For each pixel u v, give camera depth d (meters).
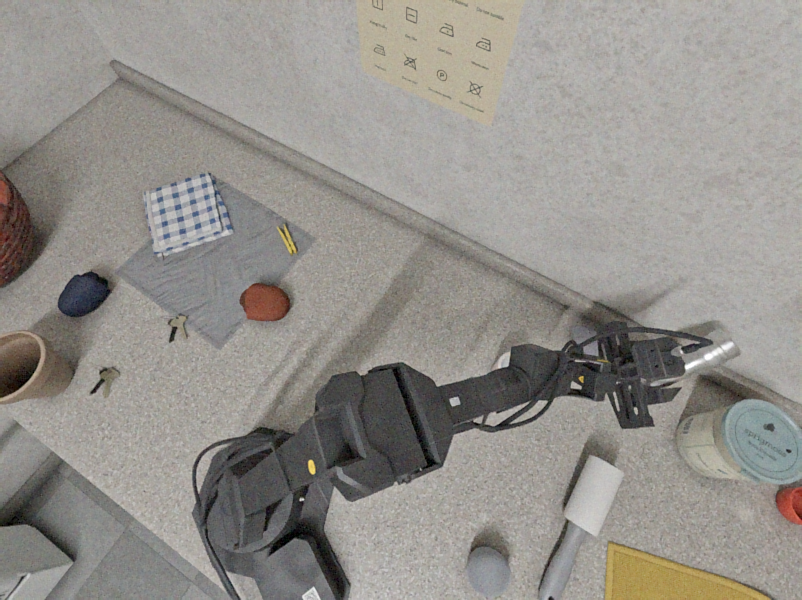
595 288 0.725
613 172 0.518
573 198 0.587
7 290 0.797
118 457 0.676
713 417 0.620
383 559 0.620
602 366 0.546
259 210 0.876
